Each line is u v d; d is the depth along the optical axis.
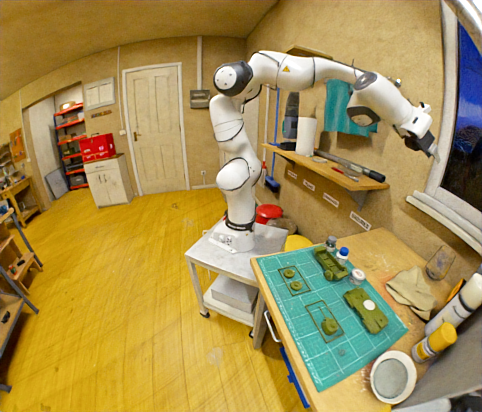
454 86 0.219
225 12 1.149
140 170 2.523
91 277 1.204
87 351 0.659
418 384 0.130
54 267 1.194
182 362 0.762
